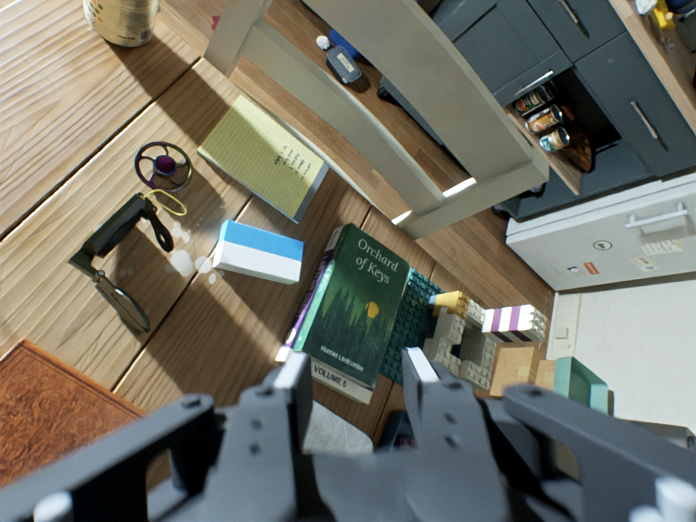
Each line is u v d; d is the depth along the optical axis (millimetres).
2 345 312
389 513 57
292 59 458
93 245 311
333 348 430
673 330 1652
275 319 447
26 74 368
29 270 333
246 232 426
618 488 68
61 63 387
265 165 482
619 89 1255
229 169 454
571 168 1685
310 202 506
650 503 63
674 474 61
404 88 455
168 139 429
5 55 362
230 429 73
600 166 1675
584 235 1711
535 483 90
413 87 449
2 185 337
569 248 1813
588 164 1657
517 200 1950
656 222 1444
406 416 497
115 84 411
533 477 90
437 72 421
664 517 57
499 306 1879
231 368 407
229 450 66
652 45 1117
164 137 427
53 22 392
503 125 429
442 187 1857
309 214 508
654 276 1746
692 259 1588
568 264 1905
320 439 423
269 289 452
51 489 66
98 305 355
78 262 319
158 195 408
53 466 73
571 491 86
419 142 1843
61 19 397
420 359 130
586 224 1657
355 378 436
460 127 458
